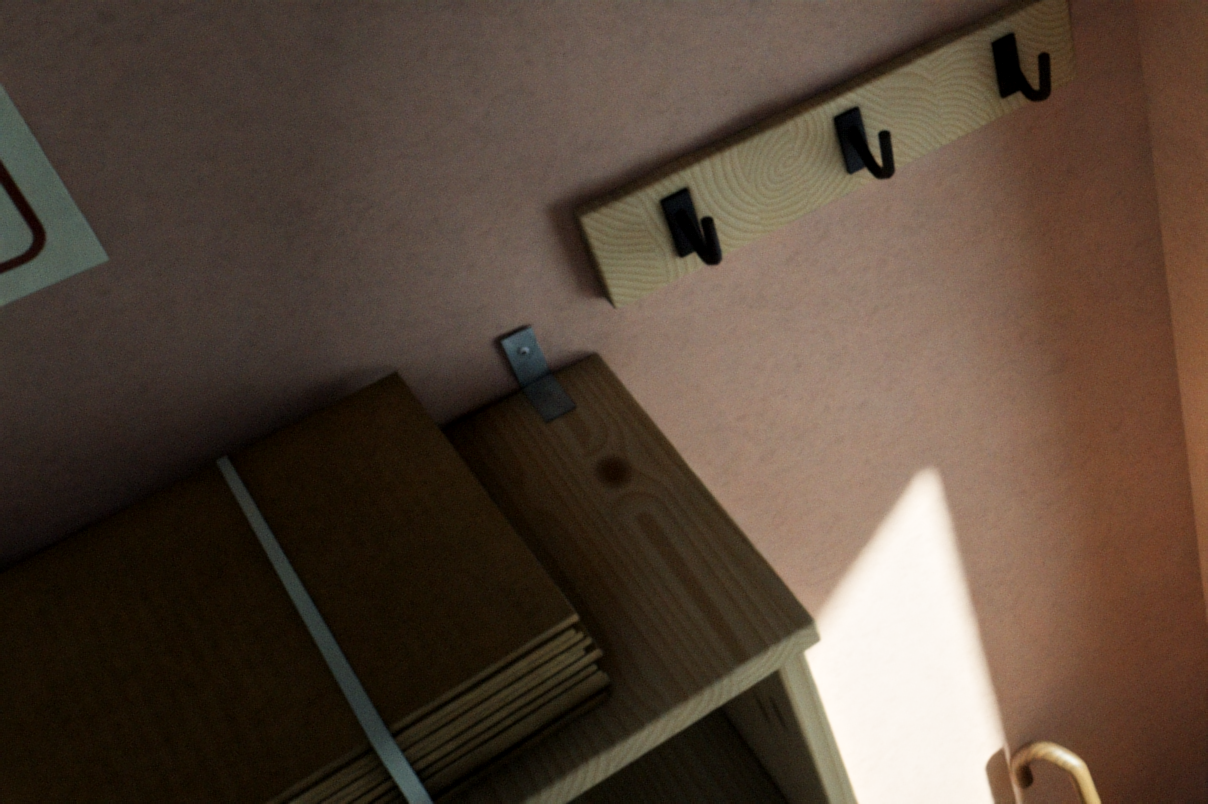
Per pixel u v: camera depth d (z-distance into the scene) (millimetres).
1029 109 1487
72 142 1012
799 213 1353
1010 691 1858
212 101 1052
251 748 953
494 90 1165
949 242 1498
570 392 1276
